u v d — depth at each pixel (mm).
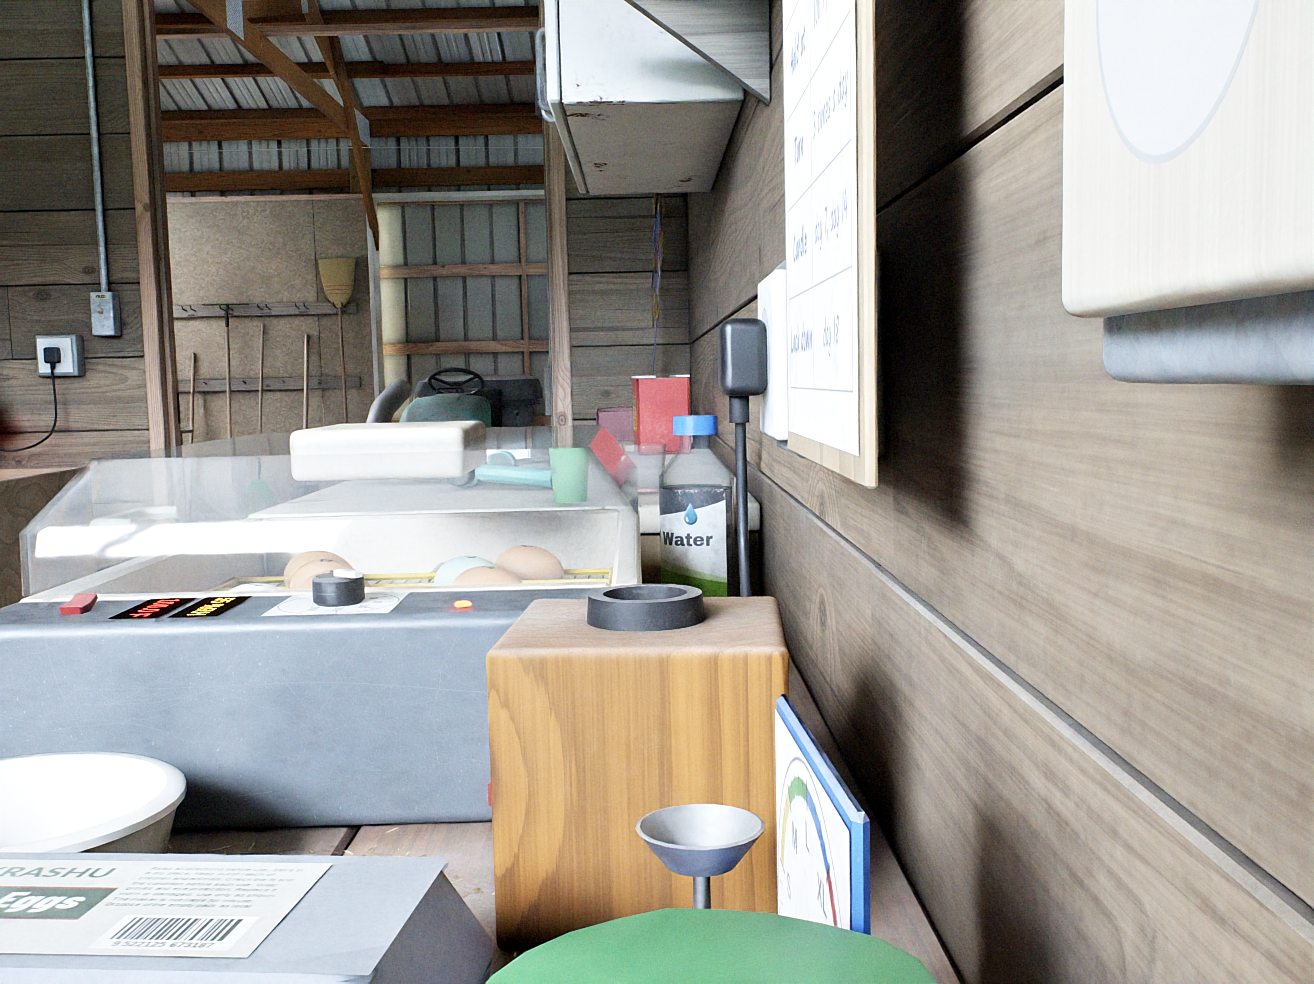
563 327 3241
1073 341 355
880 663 664
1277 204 127
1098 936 347
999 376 430
